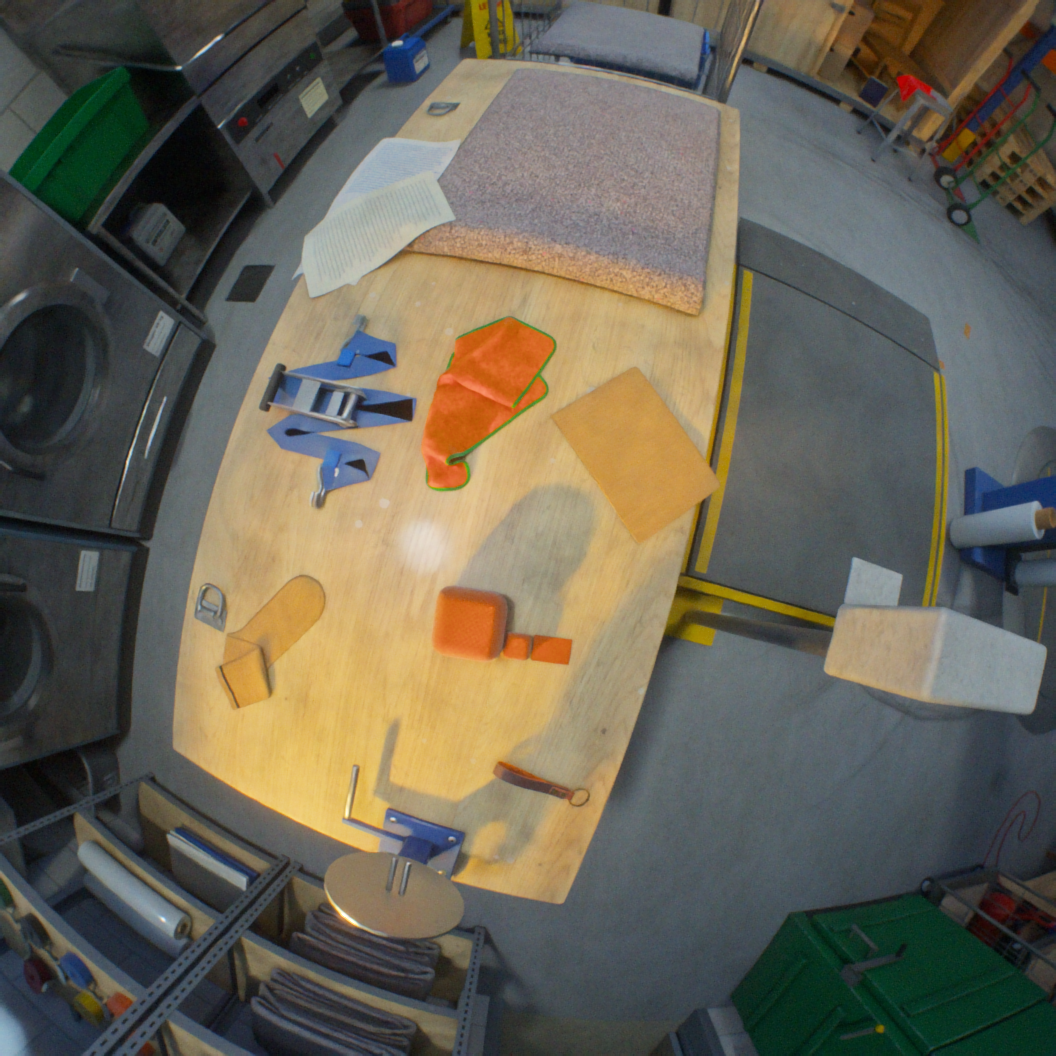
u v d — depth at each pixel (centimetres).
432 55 184.0
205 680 61.9
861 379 153.5
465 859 59.2
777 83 183.3
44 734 87.9
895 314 159.8
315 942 103.2
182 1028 40.3
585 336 67.0
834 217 167.9
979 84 134.4
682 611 148.5
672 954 134.2
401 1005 83.1
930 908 106.2
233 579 63.6
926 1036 40.9
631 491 64.2
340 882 40.7
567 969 134.1
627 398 65.5
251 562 63.9
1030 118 126.3
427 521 64.3
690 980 131.6
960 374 159.5
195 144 110.3
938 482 149.2
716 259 68.6
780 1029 87.0
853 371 153.8
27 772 111.6
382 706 61.8
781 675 147.0
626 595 63.2
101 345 94.2
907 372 154.2
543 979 133.3
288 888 128.8
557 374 66.3
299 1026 62.2
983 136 158.2
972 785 137.8
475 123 72.8
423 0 154.2
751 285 157.2
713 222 69.6
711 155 69.7
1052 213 177.3
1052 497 98.0
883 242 167.1
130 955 69.8
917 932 92.9
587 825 59.8
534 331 66.9
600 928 136.8
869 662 40.7
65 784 118.7
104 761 131.2
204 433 157.2
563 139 69.8
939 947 78.3
